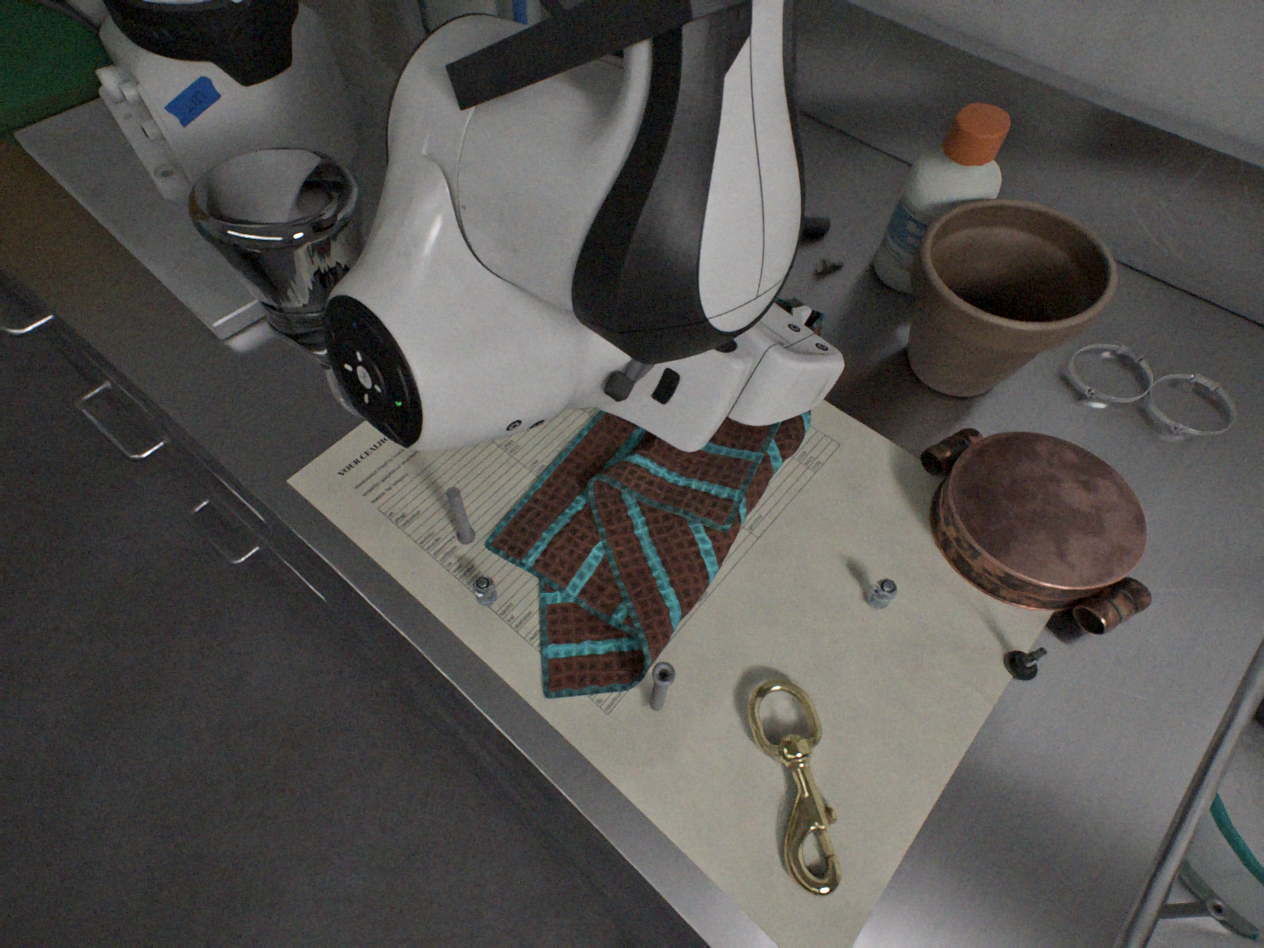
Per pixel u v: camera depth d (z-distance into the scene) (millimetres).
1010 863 419
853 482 536
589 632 476
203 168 627
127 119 682
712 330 287
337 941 1176
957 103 647
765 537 514
